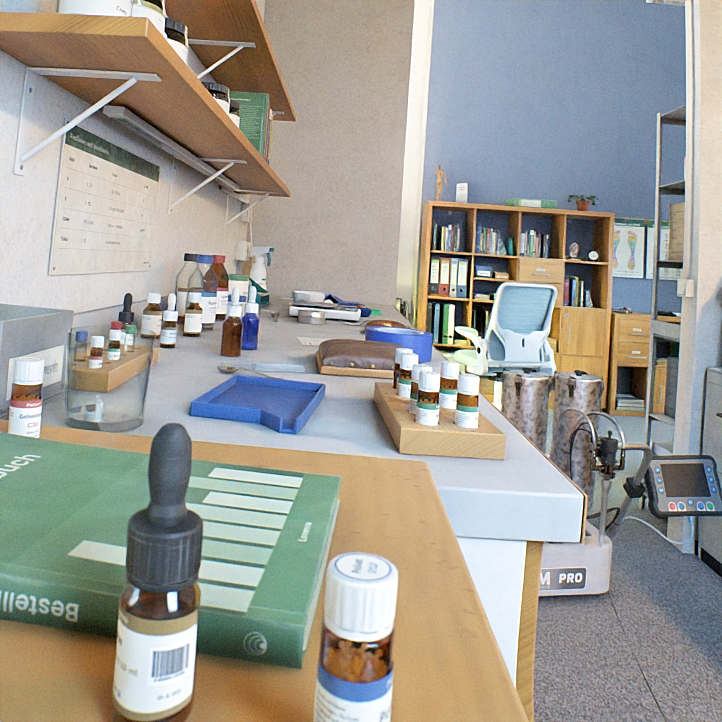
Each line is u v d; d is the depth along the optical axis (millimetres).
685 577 2148
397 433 548
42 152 836
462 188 5278
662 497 2008
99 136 1010
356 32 2579
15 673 194
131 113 976
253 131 1716
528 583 465
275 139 2556
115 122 1083
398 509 358
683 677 1649
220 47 1500
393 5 2581
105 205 1052
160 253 1391
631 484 2050
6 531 253
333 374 866
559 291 4945
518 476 491
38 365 409
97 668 197
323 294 1840
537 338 4202
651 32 5435
